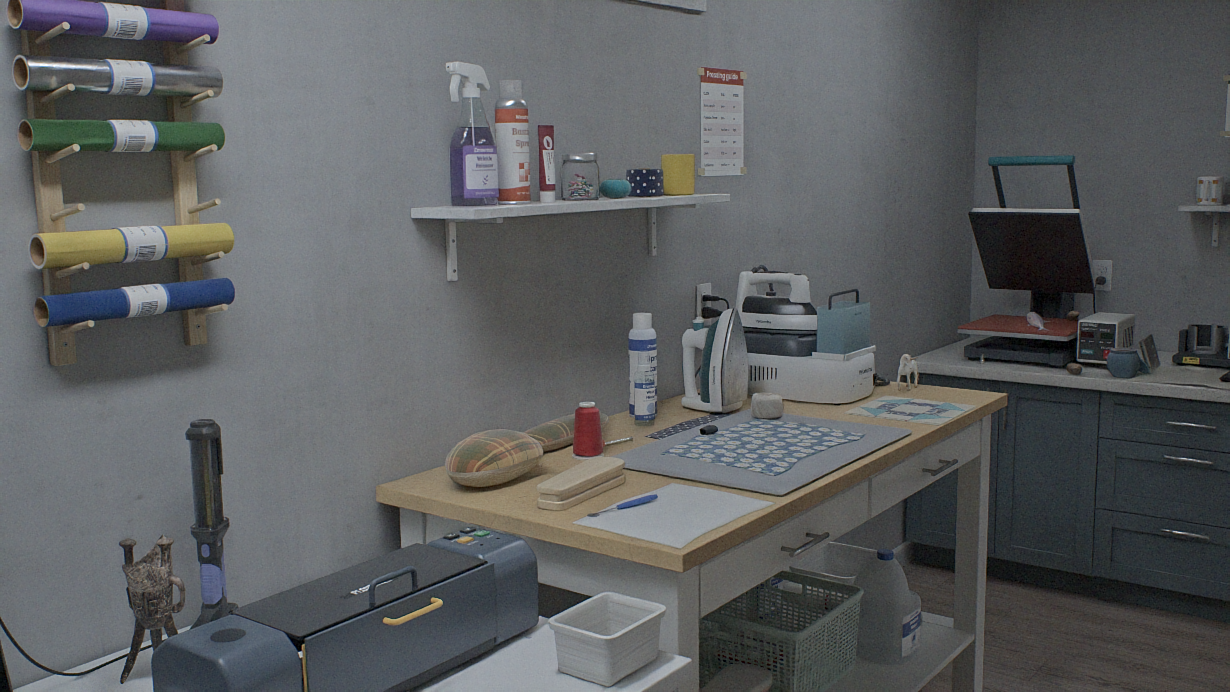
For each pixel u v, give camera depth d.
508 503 2.096
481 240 2.424
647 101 2.853
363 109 2.148
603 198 2.665
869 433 2.535
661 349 2.984
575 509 2.053
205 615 1.858
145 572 1.661
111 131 1.697
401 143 2.228
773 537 2.111
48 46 1.658
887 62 3.932
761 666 2.753
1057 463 3.958
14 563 1.695
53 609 1.747
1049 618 3.841
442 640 1.692
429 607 1.634
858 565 3.631
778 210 3.414
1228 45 4.068
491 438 2.208
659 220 2.933
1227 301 4.174
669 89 2.924
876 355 4.041
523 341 2.554
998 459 4.071
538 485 2.063
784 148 3.414
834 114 3.651
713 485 2.190
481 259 2.428
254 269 1.985
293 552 2.097
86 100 1.728
